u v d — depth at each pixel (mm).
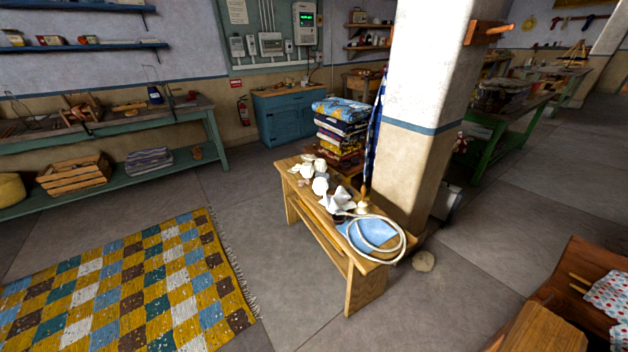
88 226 1788
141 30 2042
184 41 2260
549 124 3558
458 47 747
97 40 1807
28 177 2021
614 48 3691
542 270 1363
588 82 4031
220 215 1864
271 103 2687
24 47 1579
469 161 2169
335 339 1074
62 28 1772
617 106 4330
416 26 819
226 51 2503
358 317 1157
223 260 1471
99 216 1890
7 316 1194
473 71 882
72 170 1804
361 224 979
